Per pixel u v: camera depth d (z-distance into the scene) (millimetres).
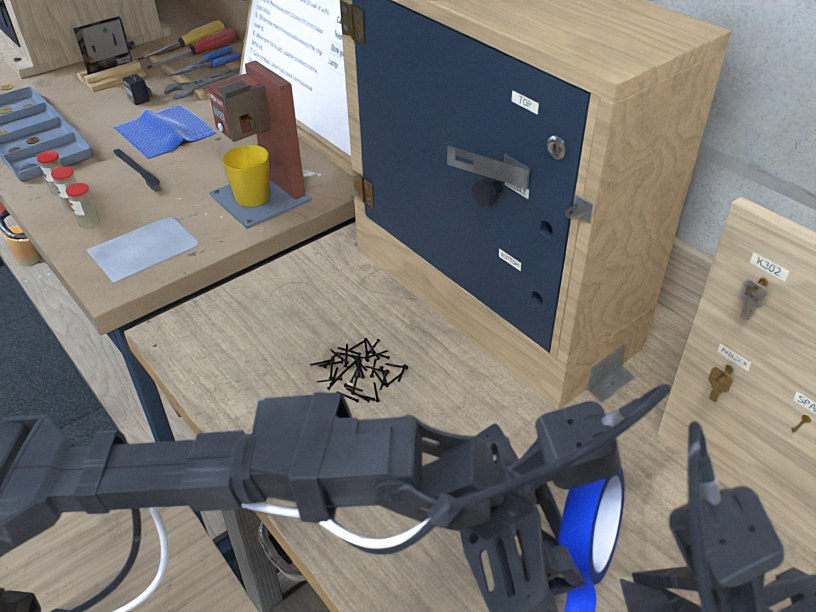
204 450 520
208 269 1125
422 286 1037
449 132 840
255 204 1214
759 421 753
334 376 946
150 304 1091
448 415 908
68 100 1501
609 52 677
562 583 590
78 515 1014
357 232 1119
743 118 849
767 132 834
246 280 1095
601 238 756
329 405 516
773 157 842
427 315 1036
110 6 1609
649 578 564
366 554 777
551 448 505
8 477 531
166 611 916
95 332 2062
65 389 2152
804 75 776
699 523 386
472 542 558
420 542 786
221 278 1150
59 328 2076
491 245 871
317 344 998
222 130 1160
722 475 827
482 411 912
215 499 506
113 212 1222
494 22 729
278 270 1110
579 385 912
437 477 518
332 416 509
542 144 734
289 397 528
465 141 825
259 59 1445
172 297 1110
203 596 929
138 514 593
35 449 546
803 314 661
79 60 1626
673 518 448
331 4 1268
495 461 539
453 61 783
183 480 505
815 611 492
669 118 718
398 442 491
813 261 632
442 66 800
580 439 503
